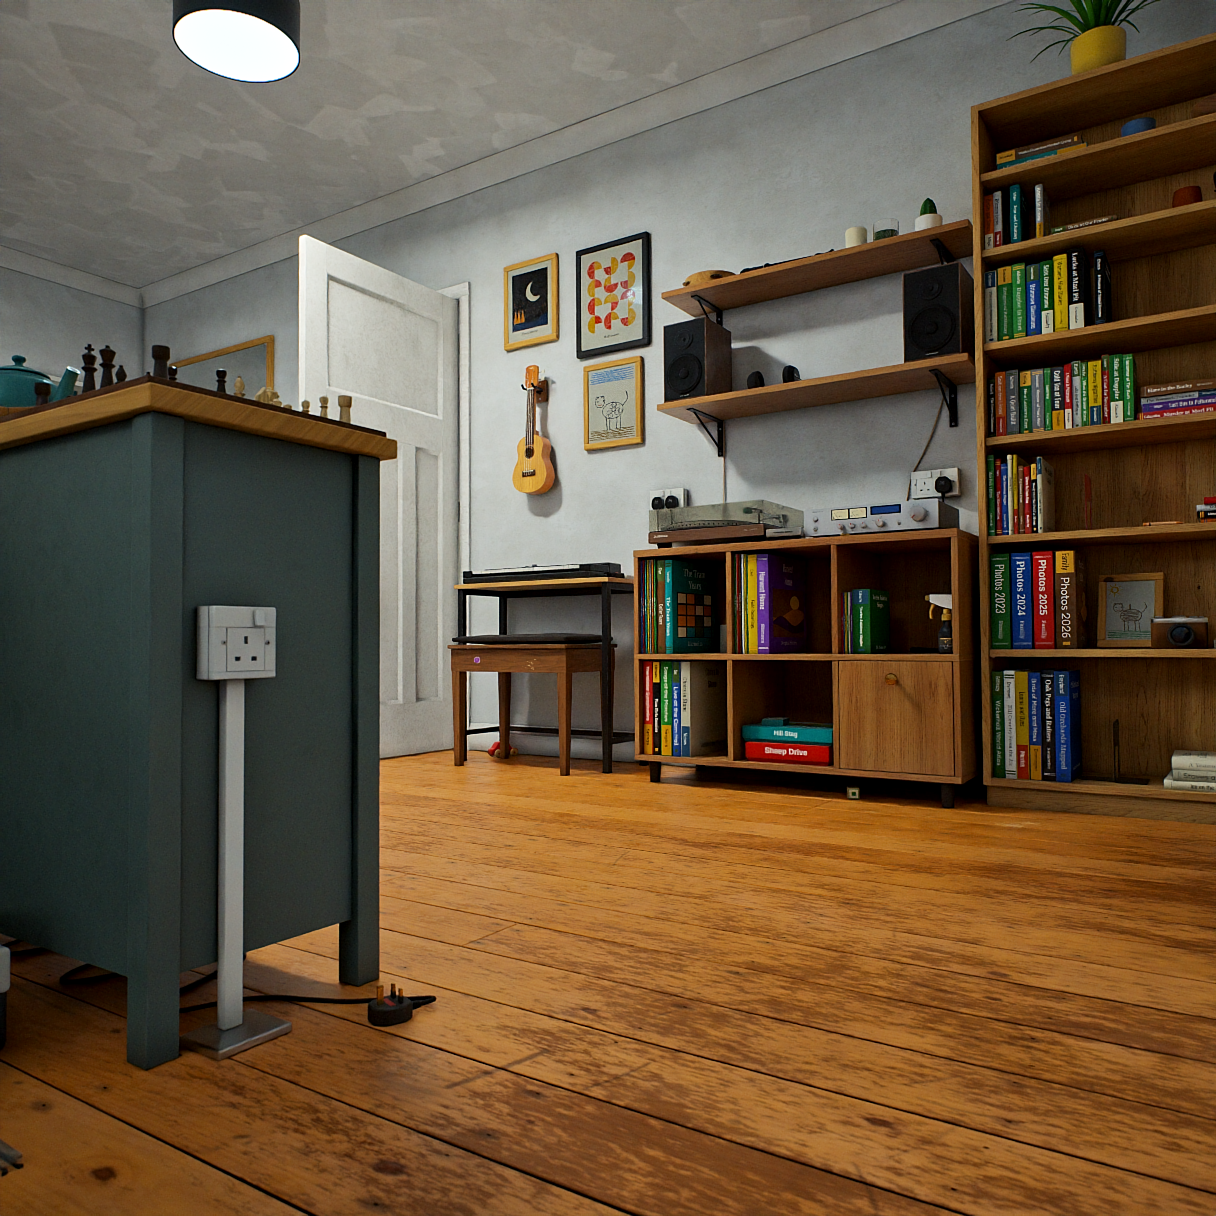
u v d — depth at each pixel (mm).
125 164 4131
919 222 2974
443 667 4129
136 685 1076
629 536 3735
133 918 1069
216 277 5265
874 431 3203
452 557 4192
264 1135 909
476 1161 861
